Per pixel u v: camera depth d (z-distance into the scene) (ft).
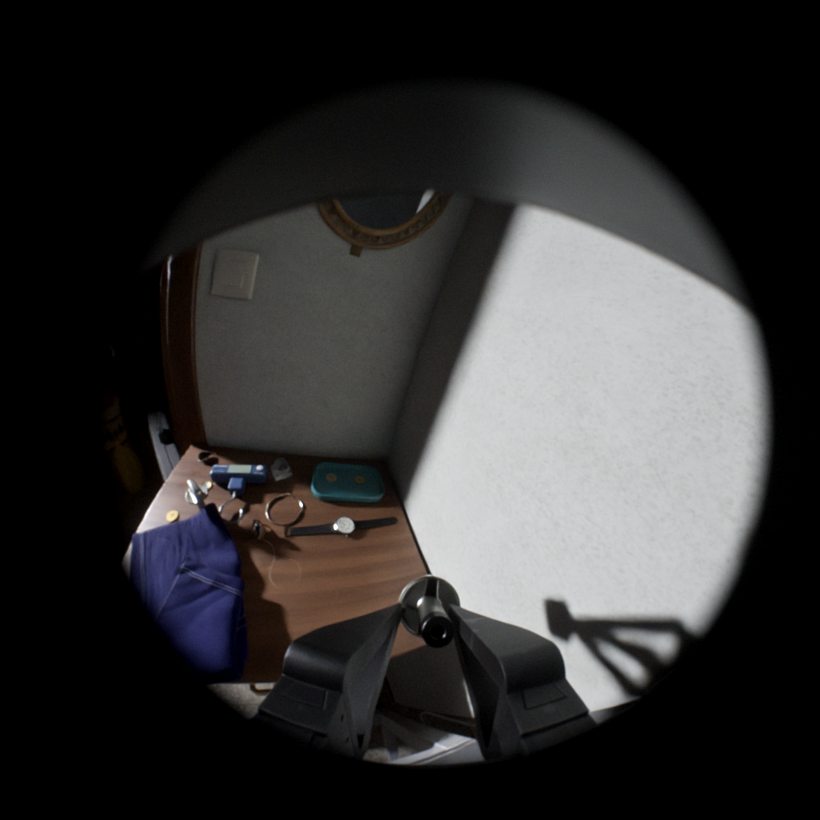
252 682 0.318
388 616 0.243
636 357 0.398
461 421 1.052
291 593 0.707
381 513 1.386
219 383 1.029
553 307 0.631
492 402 0.876
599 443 0.482
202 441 1.078
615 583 0.360
